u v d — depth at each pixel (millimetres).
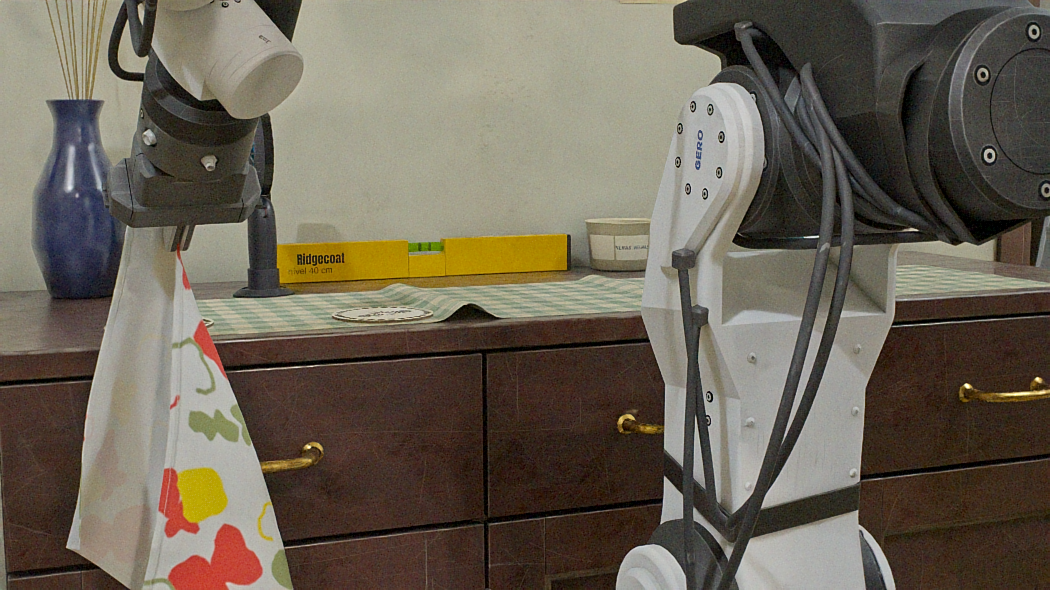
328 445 1219
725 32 931
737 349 891
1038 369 1504
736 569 783
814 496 924
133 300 1118
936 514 1476
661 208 908
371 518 1241
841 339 923
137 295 1120
